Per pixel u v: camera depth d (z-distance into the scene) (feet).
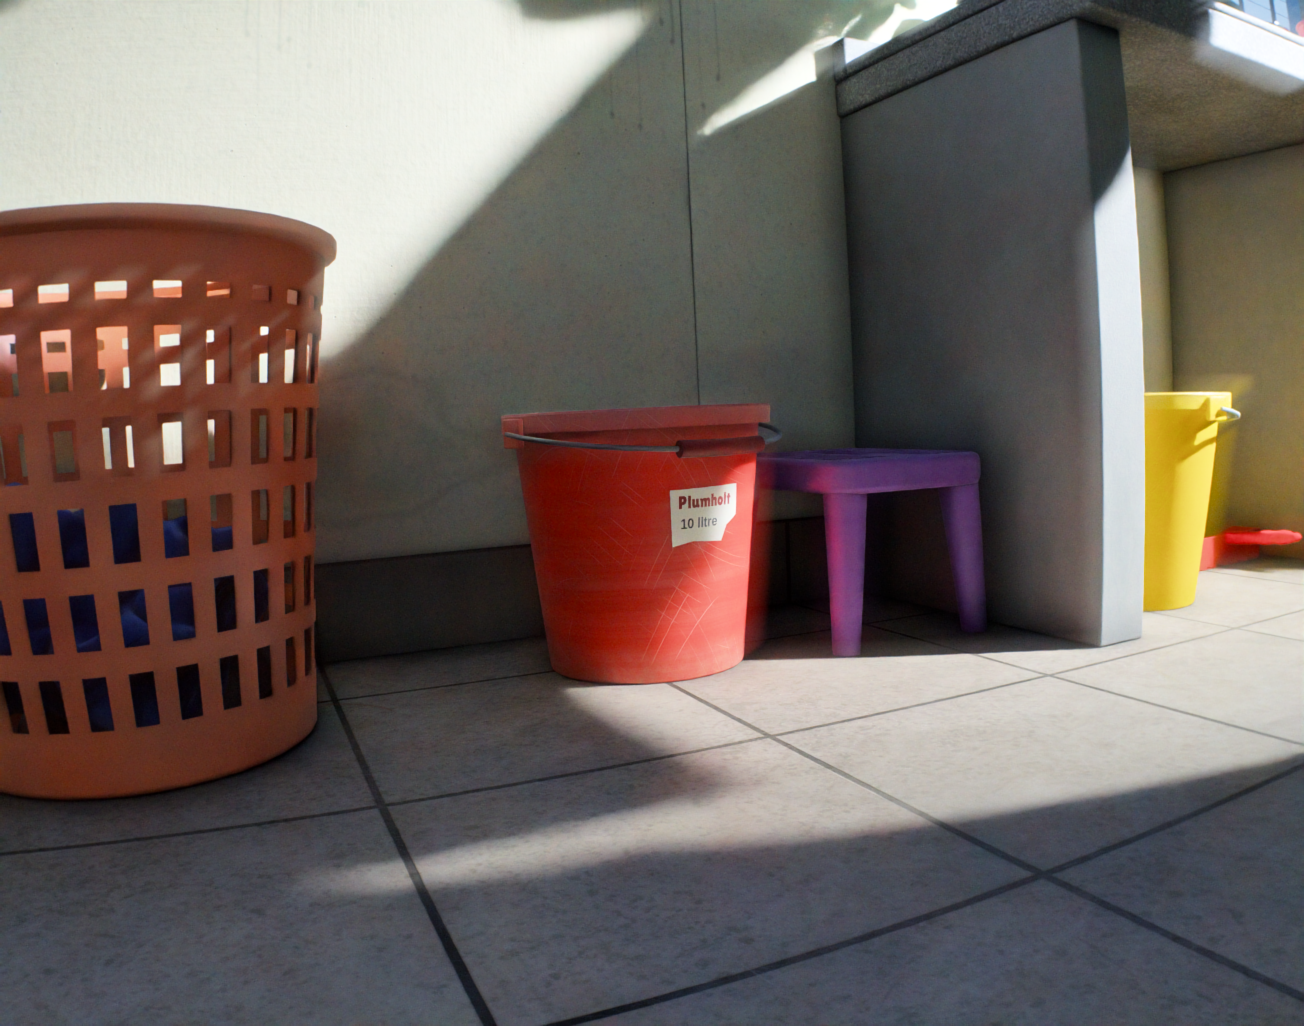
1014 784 2.128
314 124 3.415
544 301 3.842
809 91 4.237
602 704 2.944
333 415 3.554
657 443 2.989
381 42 3.479
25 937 1.492
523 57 3.708
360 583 3.619
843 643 3.369
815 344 4.354
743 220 4.160
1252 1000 1.203
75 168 3.080
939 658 3.274
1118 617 3.276
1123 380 3.192
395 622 3.685
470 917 1.652
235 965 1.465
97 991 1.348
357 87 3.463
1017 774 2.186
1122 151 3.126
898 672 3.132
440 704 2.999
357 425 3.593
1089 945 1.427
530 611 3.899
